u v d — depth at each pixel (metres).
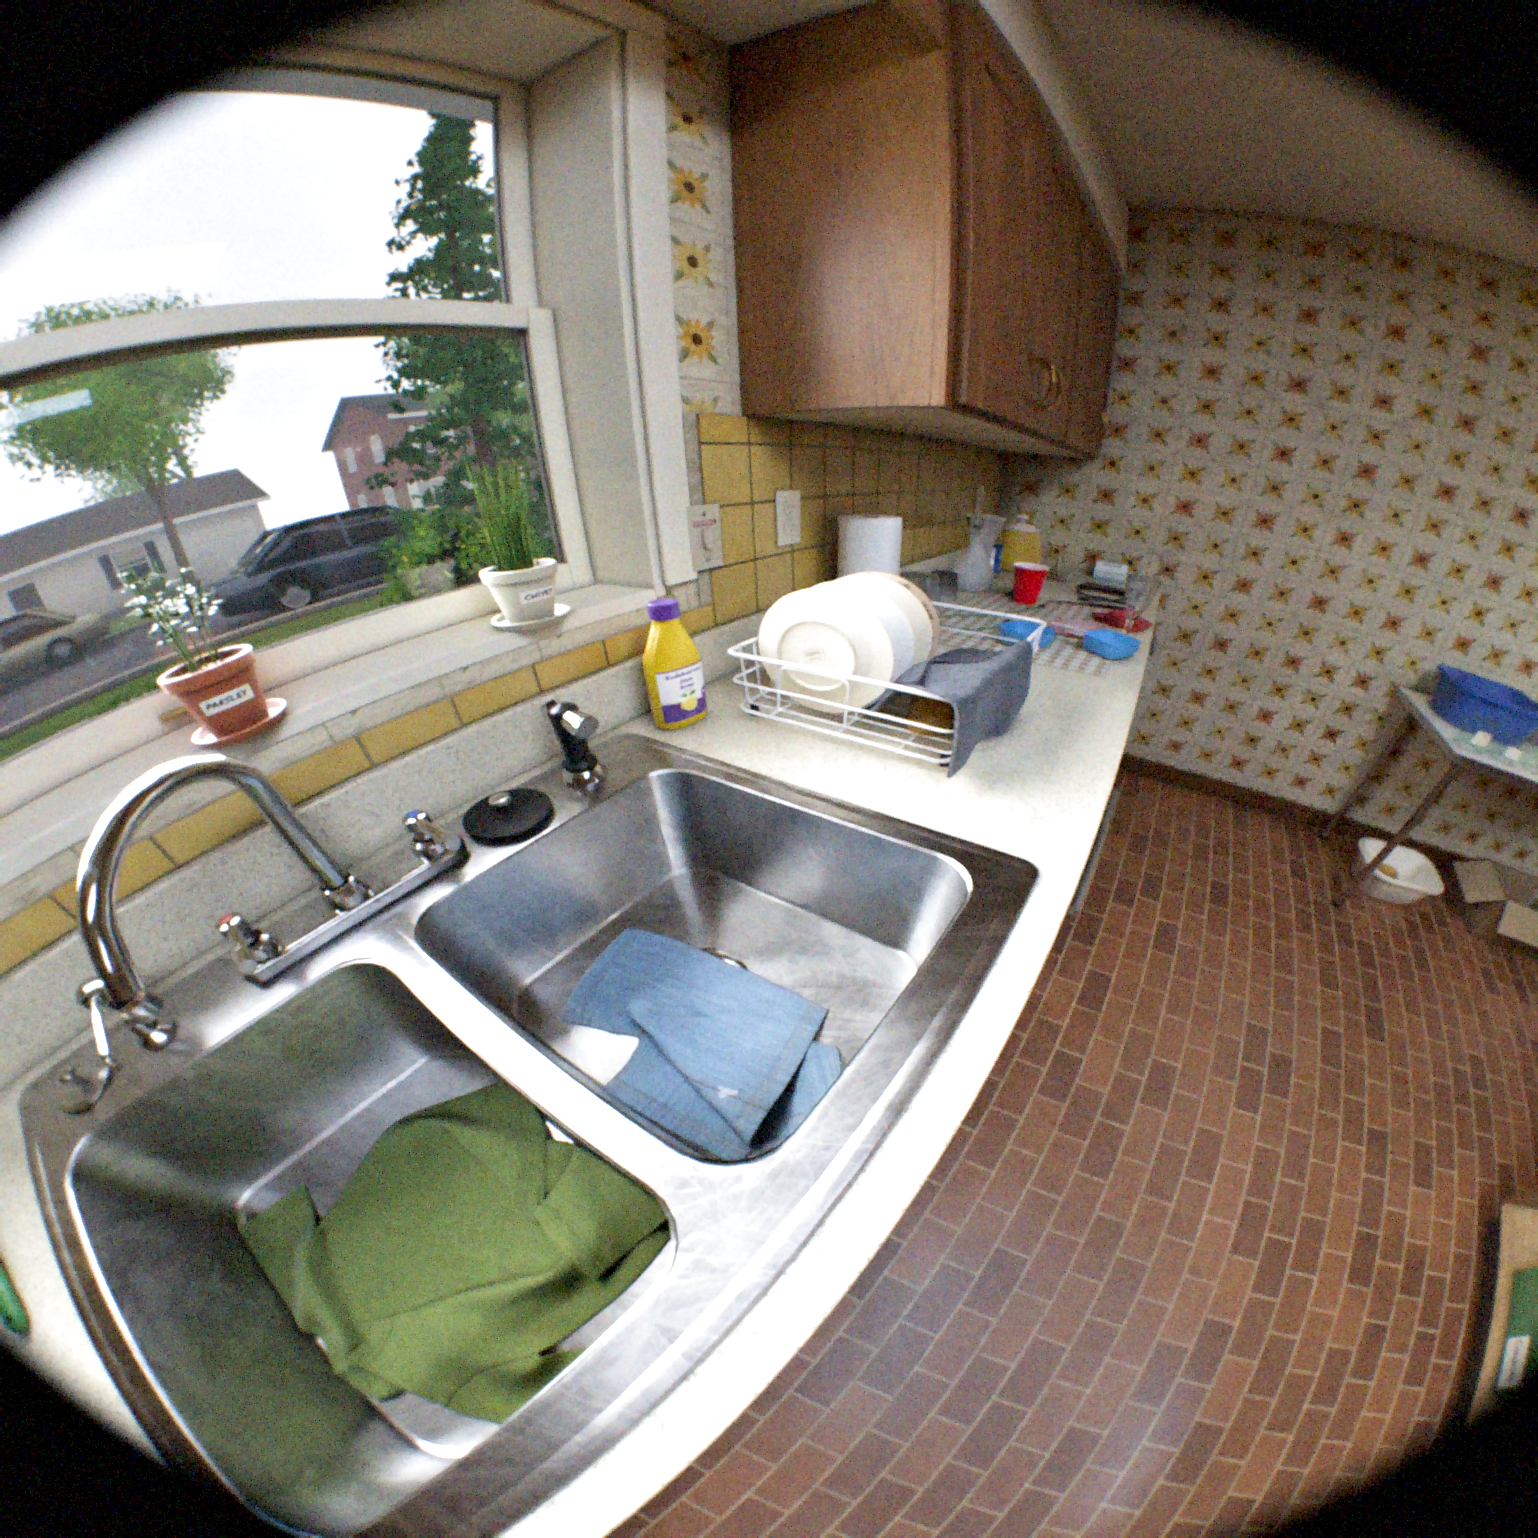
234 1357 0.139
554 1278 0.297
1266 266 0.829
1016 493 1.754
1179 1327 0.540
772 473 0.812
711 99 0.330
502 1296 0.279
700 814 0.696
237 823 0.403
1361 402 0.952
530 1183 0.376
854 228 0.447
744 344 0.628
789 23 0.216
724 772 0.653
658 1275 0.320
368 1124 0.414
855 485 1.017
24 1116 0.192
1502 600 0.998
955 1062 0.335
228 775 0.307
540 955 0.596
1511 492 0.814
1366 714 1.476
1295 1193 0.719
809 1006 0.564
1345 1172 0.724
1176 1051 1.083
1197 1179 0.803
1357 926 1.335
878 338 0.544
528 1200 0.362
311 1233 0.293
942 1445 0.415
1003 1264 0.718
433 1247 0.314
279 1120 0.355
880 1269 0.732
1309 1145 0.805
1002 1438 0.413
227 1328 0.162
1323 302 0.816
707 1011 0.557
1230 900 1.498
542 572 0.557
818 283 0.521
